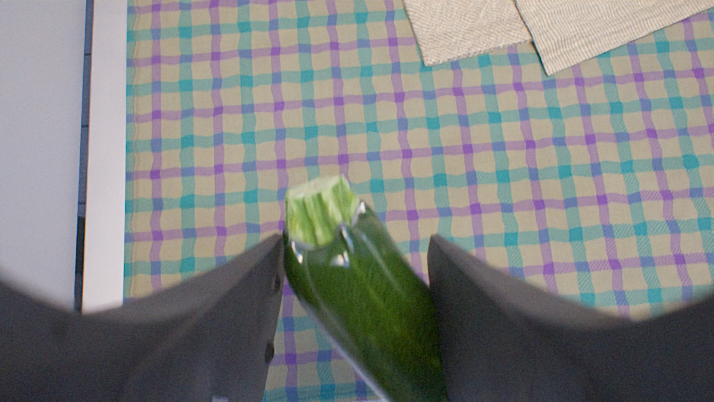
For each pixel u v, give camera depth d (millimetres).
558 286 300
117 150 325
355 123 325
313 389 289
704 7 335
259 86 332
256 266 107
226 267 100
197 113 328
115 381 51
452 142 321
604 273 301
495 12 337
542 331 64
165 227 312
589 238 306
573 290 299
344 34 339
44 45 293
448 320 117
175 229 312
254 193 316
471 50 331
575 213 310
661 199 311
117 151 325
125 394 53
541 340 64
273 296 127
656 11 335
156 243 310
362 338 124
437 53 331
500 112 325
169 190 317
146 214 314
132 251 309
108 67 338
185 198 316
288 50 337
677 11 335
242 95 331
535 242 306
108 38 343
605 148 319
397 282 125
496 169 317
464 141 321
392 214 311
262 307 115
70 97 318
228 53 338
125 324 53
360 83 331
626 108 324
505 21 335
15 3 269
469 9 338
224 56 337
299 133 324
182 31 342
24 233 261
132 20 344
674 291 298
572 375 54
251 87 332
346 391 289
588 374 53
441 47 332
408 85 330
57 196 294
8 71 259
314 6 344
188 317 71
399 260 128
